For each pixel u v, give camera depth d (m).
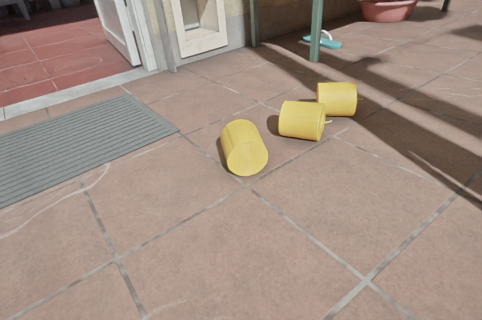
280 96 1.024
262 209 0.596
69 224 0.614
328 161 0.702
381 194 0.598
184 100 1.075
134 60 1.433
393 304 0.421
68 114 1.062
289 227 0.552
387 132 0.778
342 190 0.618
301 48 1.453
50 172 0.772
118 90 1.225
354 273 0.465
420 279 0.446
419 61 1.164
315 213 0.574
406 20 1.695
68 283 0.499
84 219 0.622
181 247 0.538
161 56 1.341
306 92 1.030
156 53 1.342
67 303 0.470
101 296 0.474
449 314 0.403
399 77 1.058
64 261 0.538
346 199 0.596
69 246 0.566
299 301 0.436
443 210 0.549
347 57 1.283
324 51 1.381
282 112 0.754
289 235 0.537
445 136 0.739
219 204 0.620
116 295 0.473
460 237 0.499
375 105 0.905
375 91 0.985
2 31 2.801
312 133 0.734
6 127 1.035
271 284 0.463
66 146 0.876
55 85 1.362
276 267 0.486
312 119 0.722
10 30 2.808
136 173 0.738
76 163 0.792
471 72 1.032
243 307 0.437
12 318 0.459
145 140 0.856
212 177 0.696
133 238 0.567
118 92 1.206
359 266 0.473
